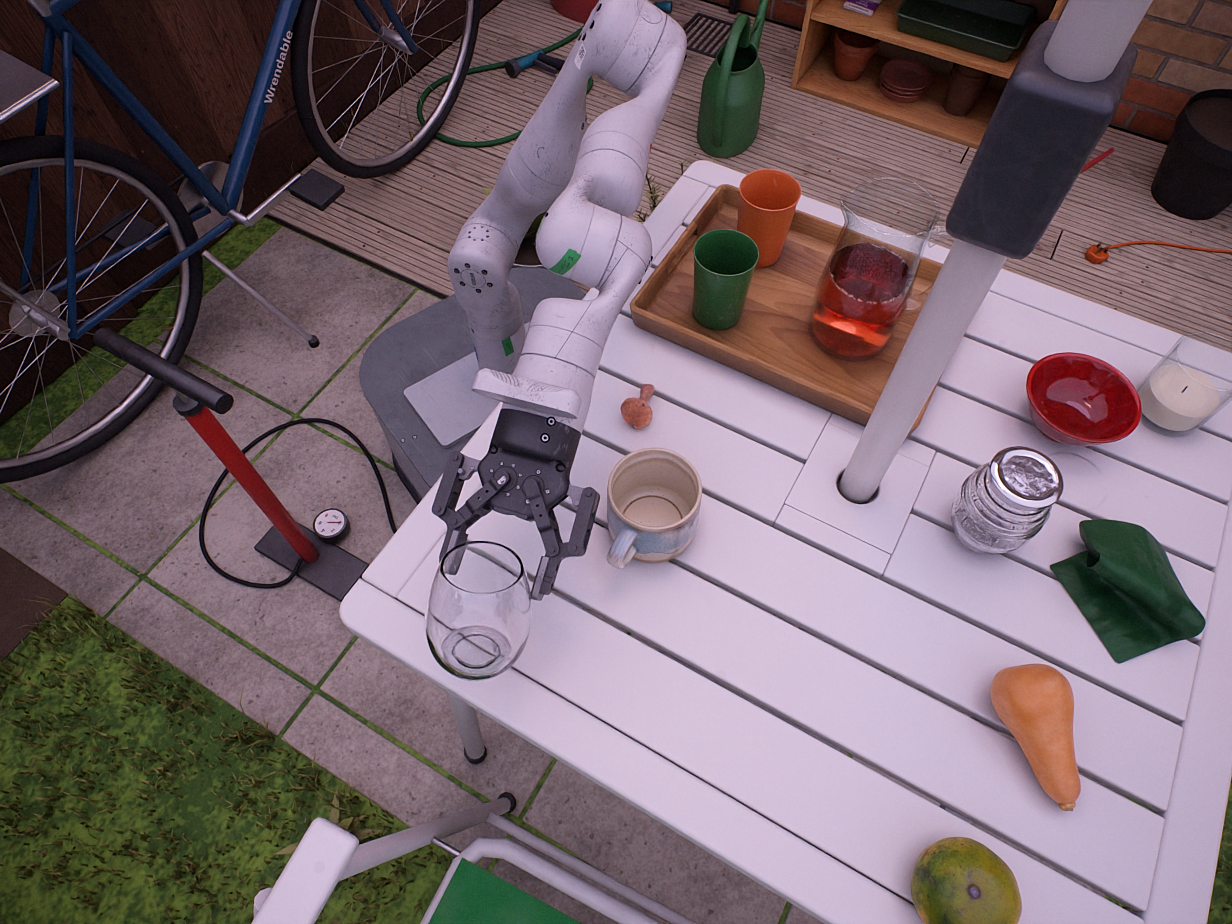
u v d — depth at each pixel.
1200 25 2.020
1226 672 0.750
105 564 1.591
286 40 1.608
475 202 2.137
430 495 0.849
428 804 1.359
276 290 1.973
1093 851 0.672
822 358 0.938
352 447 1.738
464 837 1.333
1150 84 2.176
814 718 0.729
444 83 2.411
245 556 1.600
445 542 0.692
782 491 0.853
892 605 0.786
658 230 1.057
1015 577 0.801
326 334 1.899
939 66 2.394
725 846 0.673
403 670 1.479
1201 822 0.683
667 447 0.882
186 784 1.379
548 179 1.012
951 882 0.606
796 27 2.562
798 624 0.784
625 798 0.698
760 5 2.232
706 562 0.810
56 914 1.277
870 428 0.757
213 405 1.028
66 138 1.291
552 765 1.396
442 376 1.447
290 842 1.332
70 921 1.272
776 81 2.416
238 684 1.466
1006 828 0.681
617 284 0.697
